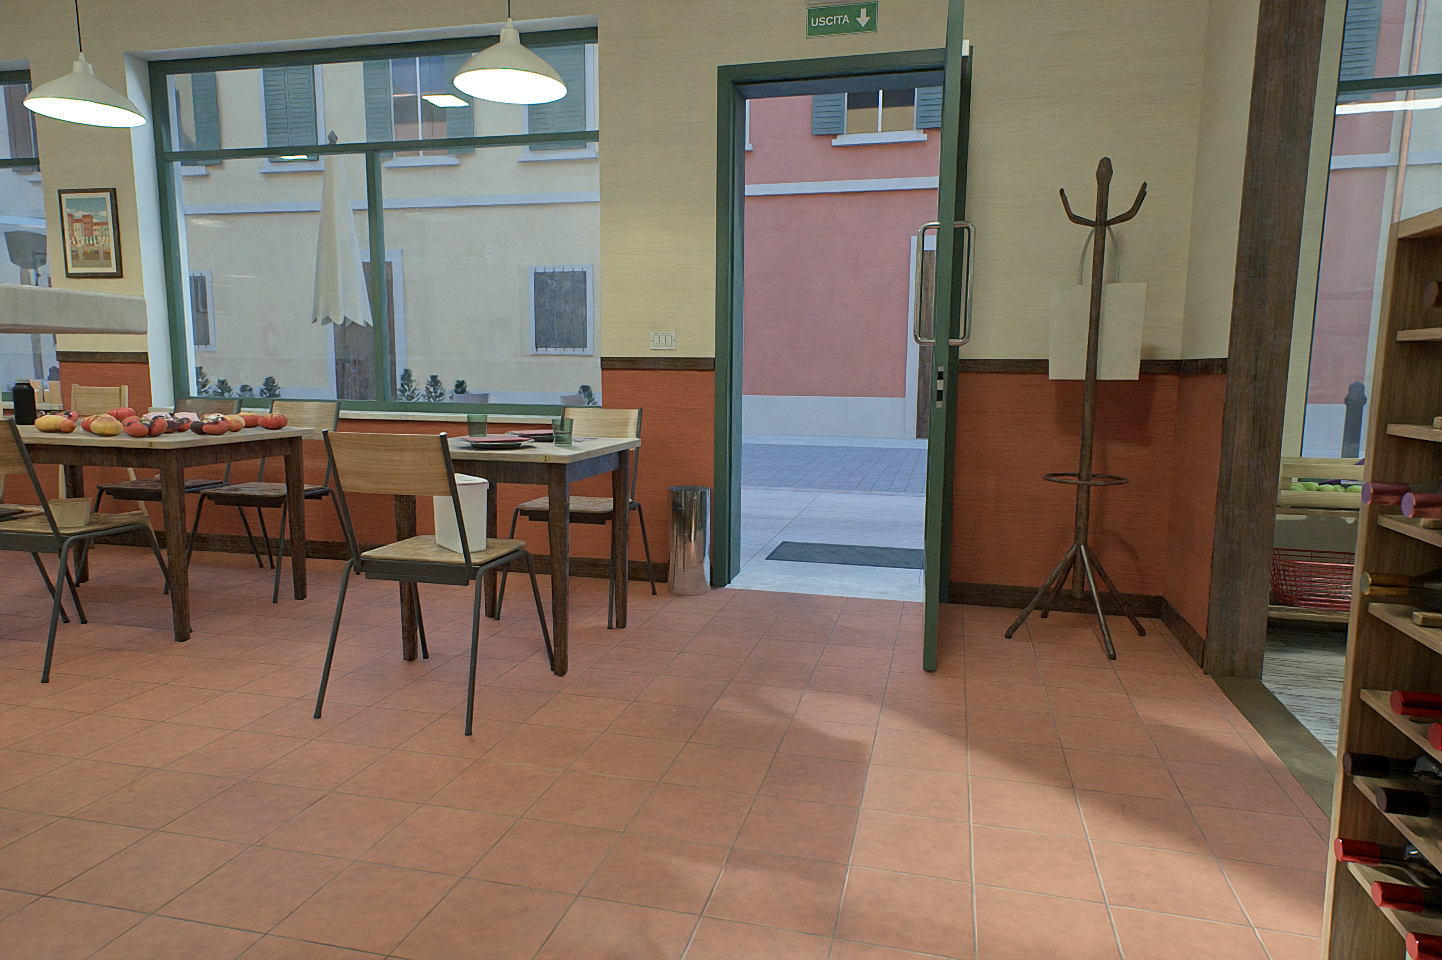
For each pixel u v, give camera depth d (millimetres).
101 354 4983
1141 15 3561
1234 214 3038
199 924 1693
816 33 3864
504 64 2955
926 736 2559
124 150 4804
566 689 2900
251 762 2366
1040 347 3793
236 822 2060
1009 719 2691
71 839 1992
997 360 3828
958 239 3816
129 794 2194
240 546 4917
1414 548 1292
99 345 4996
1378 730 1331
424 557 2696
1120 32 3586
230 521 4924
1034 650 3351
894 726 2627
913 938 1660
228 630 3518
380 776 2286
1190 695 2912
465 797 2178
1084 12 3609
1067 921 1718
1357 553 1327
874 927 1690
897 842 1989
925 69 3820
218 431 3479
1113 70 3607
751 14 3926
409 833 2012
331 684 2935
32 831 2027
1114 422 3757
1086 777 2318
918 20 3762
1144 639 3506
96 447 3362
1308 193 3493
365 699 2806
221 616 3710
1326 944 1391
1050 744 2517
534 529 4479
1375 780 1323
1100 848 1979
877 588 4245
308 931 1670
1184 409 3563
